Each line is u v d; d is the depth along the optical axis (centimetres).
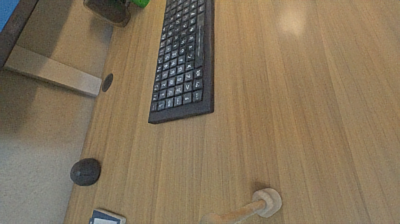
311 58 17.5
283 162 16.1
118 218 26.8
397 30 14.1
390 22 14.5
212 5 29.4
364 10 15.9
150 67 37.3
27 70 39.4
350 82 14.9
